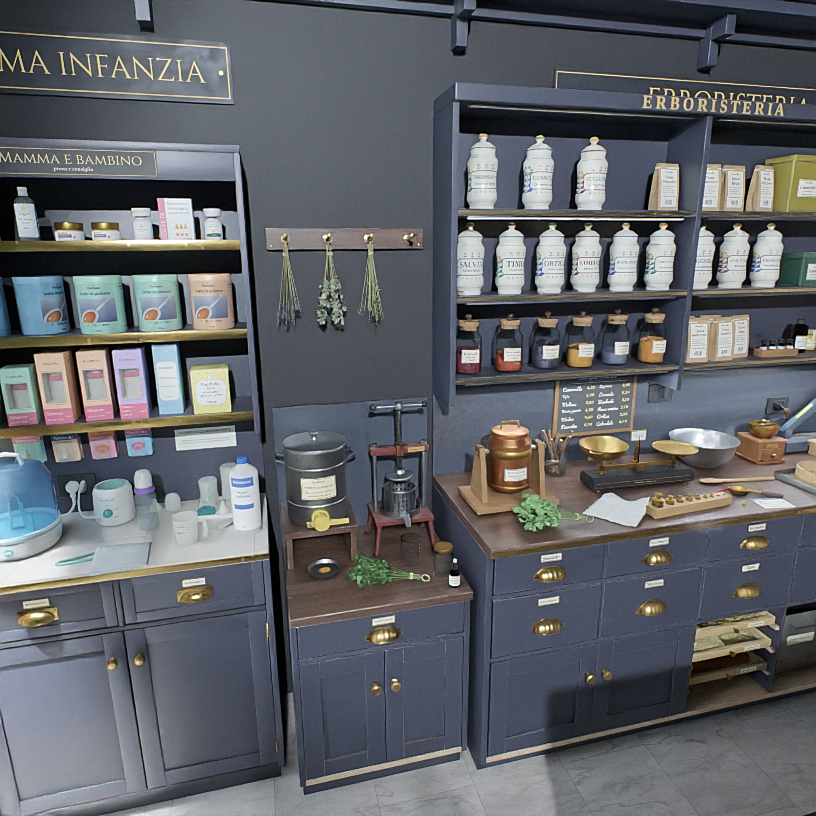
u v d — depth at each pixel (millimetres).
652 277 2150
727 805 1891
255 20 1770
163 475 2025
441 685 1923
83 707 1731
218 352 1968
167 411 1812
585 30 2020
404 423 2198
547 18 1950
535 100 1807
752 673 2305
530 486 2093
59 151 1523
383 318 2025
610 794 1932
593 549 1848
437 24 1899
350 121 1906
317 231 1946
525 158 2064
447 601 1808
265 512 1973
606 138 2119
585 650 1944
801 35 2192
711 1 1931
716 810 1874
